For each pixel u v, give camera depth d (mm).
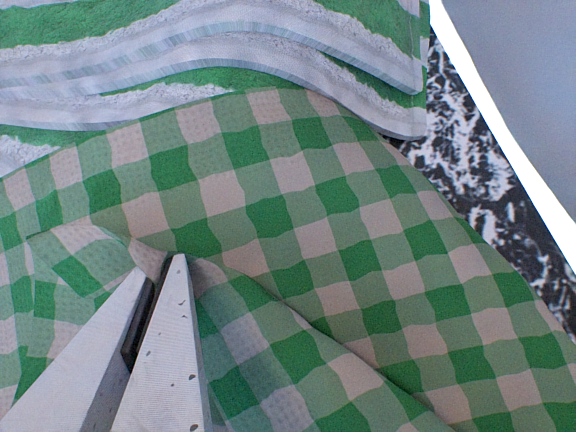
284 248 135
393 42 176
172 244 127
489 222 171
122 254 111
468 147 183
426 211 147
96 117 146
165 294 97
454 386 147
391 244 143
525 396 145
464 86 194
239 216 129
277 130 137
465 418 145
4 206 151
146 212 127
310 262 139
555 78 153
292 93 145
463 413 145
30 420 71
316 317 146
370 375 120
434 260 144
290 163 136
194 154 129
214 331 125
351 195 141
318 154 140
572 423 141
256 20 139
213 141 131
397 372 149
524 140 178
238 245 130
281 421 117
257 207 131
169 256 109
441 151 183
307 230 136
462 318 146
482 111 287
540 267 165
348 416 113
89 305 126
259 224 131
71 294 125
